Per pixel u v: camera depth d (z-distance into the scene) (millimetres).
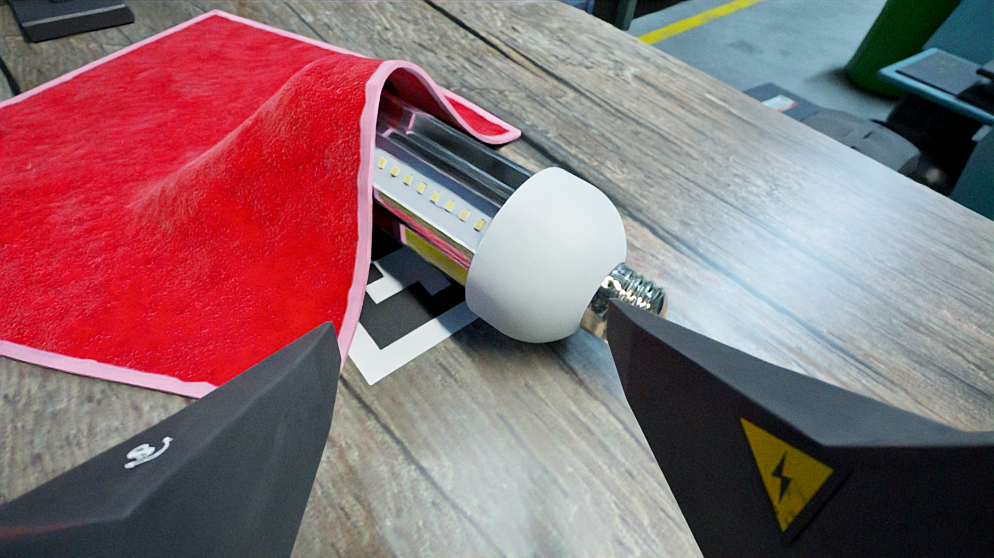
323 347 93
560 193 147
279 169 185
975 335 200
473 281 153
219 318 178
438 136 174
